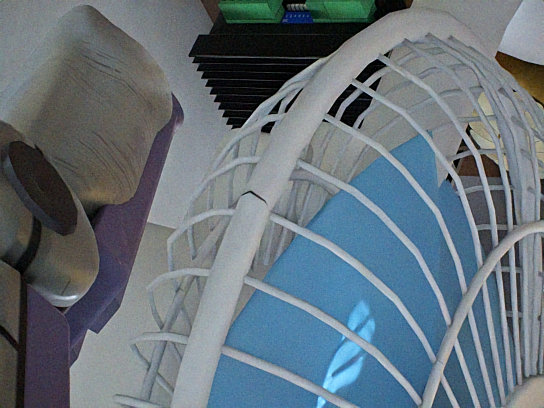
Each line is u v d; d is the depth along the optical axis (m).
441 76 0.481
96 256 0.093
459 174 0.716
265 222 0.335
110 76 0.117
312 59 0.655
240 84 0.694
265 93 0.689
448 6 0.492
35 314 0.083
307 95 0.351
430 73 0.443
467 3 0.493
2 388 0.075
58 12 0.683
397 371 0.334
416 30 0.391
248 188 0.336
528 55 0.604
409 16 0.389
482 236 0.776
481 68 0.435
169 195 0.748
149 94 0.120
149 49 0.732
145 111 0.118
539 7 0.559
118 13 0.714
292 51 0.659
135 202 0.107
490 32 0.497
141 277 0.427
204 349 0.322
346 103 0.440
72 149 0.102
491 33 0.497
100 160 0.103
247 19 0.687
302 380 0.323
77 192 0.098
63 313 0.092
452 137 0.480
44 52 0.120
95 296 0.098
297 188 0.436
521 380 0.385
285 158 0.340
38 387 0.079
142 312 0.418
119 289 0.098
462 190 0.357
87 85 0.113
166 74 0.743
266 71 0.675
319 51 0.649
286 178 0.341
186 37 0.754
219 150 0.490
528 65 0.620
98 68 0.117
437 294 0.346
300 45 0.658
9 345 0.079
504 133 0.463
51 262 0.088
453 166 0.672
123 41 0.123
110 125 0.109
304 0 0.677
